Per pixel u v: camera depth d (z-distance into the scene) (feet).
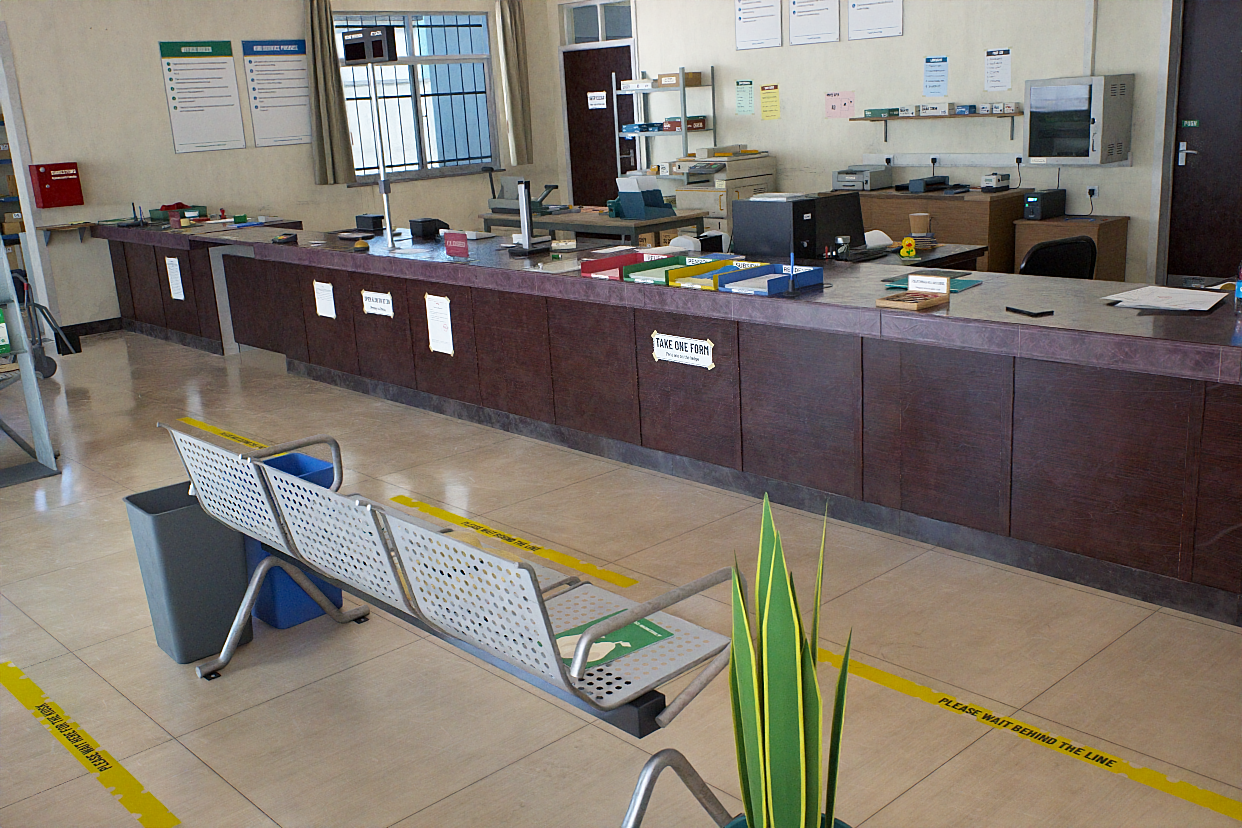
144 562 12.178
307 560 10.180
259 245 24.224
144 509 12.384
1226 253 26.247
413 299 21.183
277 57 33.718
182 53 31.925
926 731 10.097
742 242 18.665
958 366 13.298
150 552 11.914
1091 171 27.506
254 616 13.186
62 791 9.982
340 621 12.805
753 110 34.336
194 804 9.672
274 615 12.796
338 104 34.818
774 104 33.736
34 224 30.109
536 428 19.309
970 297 13.787
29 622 13.417
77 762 10.419
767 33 33.343
